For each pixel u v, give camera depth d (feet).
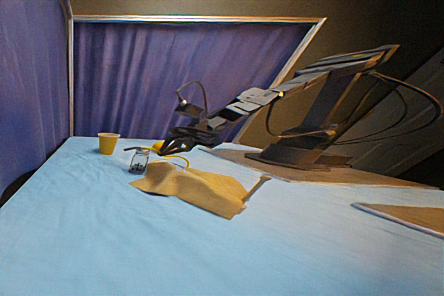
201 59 2.371
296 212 0.892
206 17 2.024
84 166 1.515
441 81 2.733
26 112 1.134
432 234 0.742
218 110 1.148
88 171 1.393
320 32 2.422
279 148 1.702
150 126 3.031
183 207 0.903
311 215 0.869
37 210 0.831
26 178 1.681
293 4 2.259
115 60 2.464
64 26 2.133
